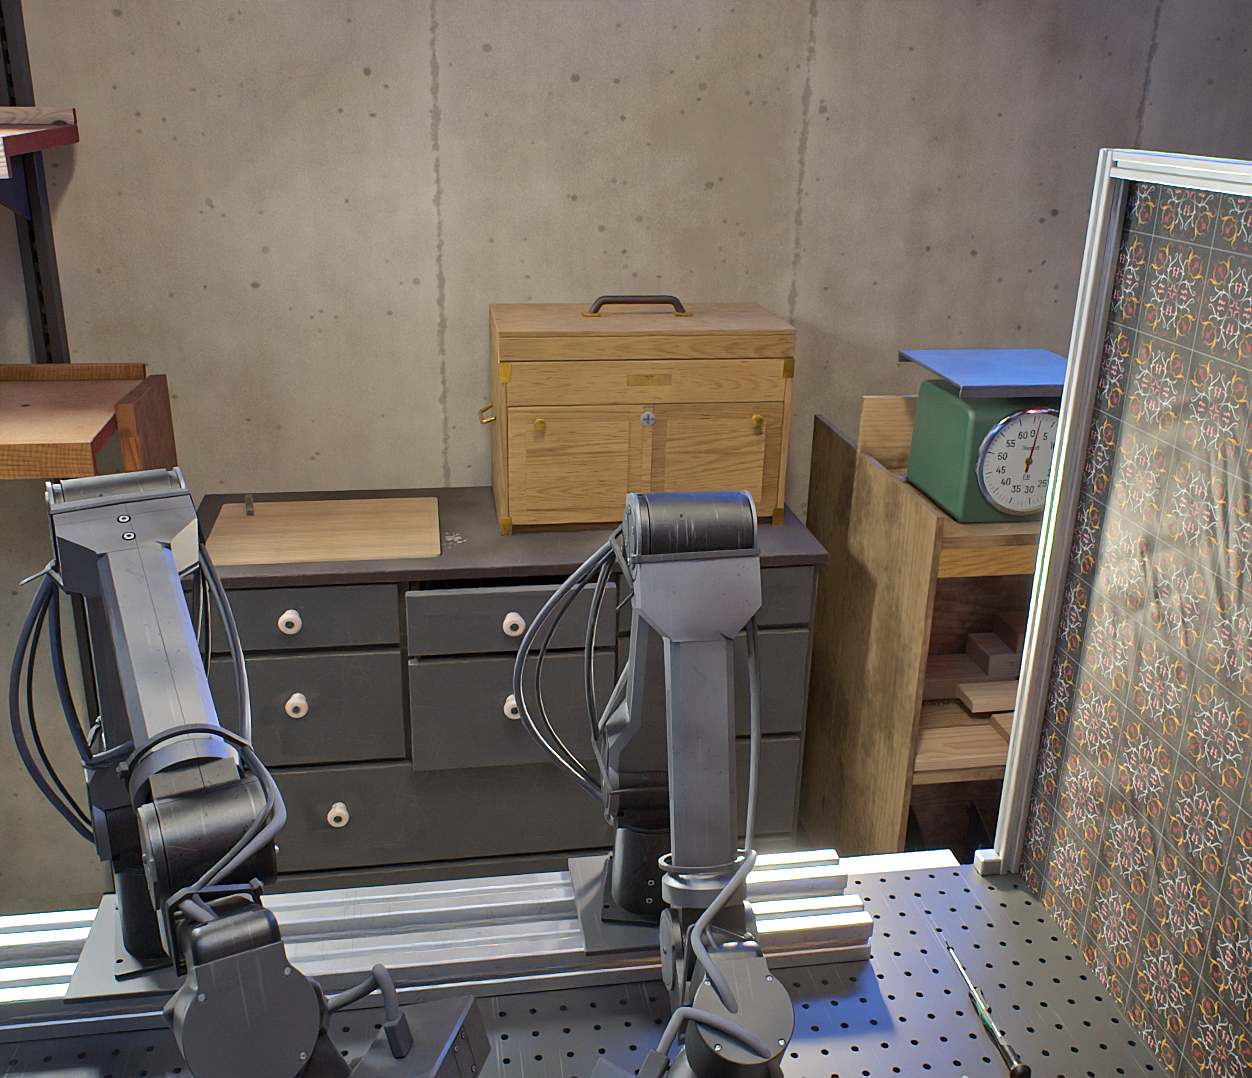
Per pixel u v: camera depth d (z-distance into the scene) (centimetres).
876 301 212.4
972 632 209.1
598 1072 64.9
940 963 104.9
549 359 179.7
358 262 195.5
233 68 182.7
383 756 184.4
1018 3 198.8
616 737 96.4
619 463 186.9
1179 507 90.0
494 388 191.2
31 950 98.8
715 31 192.4
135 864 93.3
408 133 190.0
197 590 79.9
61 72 179.1
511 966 98.9
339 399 202.6
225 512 193.5
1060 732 108.4
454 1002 60.1
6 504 199.4
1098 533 101.1
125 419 172.1
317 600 174.0
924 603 170.2
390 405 204.4
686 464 188.8
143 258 189.9
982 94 202.9
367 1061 56.8
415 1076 54.5
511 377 179.6
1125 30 203.2
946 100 202.3
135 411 172.7
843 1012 99.0
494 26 186.7
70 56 178.5
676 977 75.8
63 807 92.2
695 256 204.3
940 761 180.3
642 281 204.3
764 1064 66.3
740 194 202.0
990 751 182.6
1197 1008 89.9
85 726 215.2
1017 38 200.7
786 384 187.2
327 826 187.0
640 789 97.2
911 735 176.9
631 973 101.2
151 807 58.4
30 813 219.2
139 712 63.4
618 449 186.1
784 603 186.8
